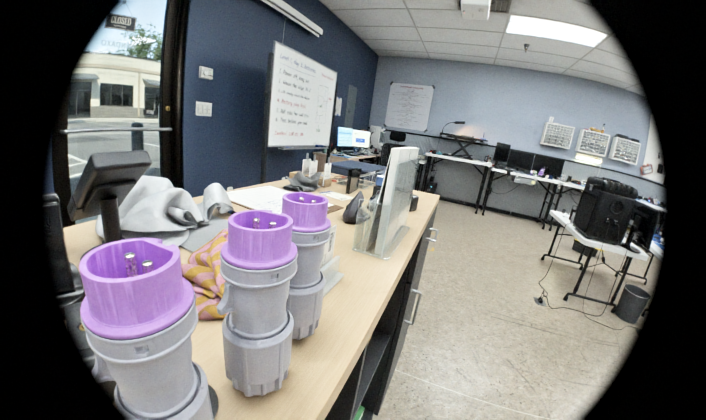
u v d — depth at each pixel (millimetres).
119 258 130
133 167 335
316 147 3050
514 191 5141
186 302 130
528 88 4684
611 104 4172
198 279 348
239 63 2434
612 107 4176
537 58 3970
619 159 4179
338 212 778
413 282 920
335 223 686
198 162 2301
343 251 538
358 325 339
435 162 5287
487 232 3956
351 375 486
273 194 852
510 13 2763
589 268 3072
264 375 209
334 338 312
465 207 5352
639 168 4170
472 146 5271
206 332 287
